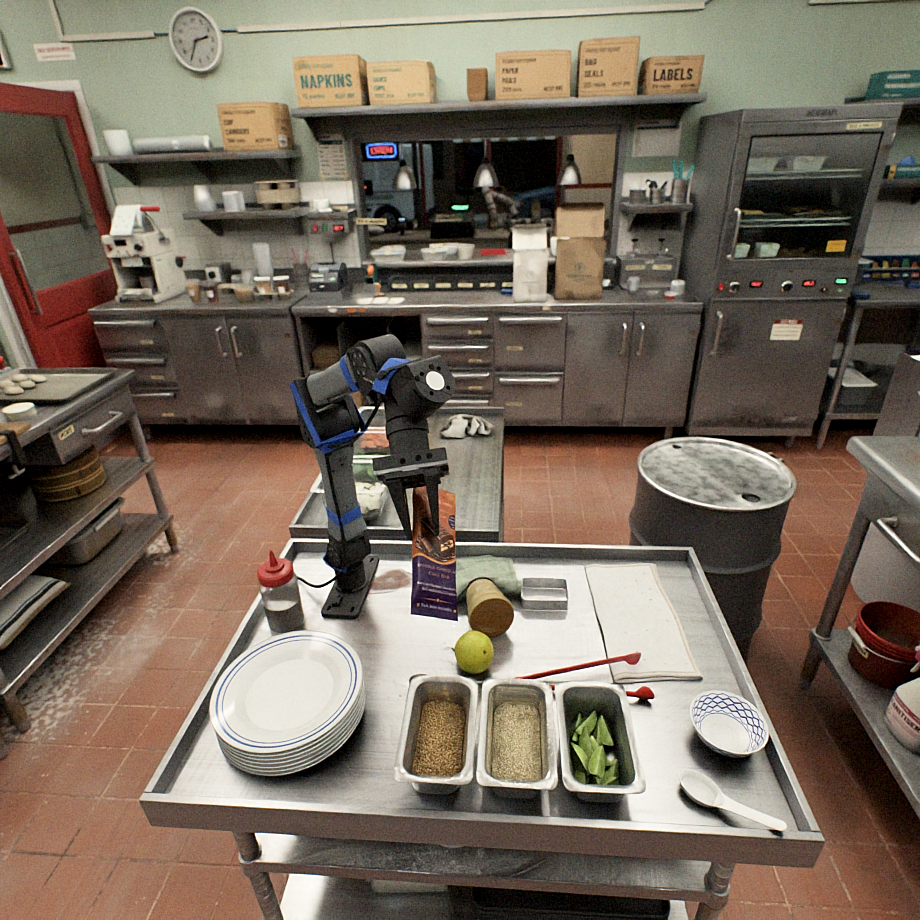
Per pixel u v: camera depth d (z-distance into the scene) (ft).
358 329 12.658
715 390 10.791
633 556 4.121
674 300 10.402
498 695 2.953
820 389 10.636
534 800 2.620
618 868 3.308
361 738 2.925
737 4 10.038
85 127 11.688
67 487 7.235
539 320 10.459
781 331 10.193
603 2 10.163
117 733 6.168
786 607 7.562
